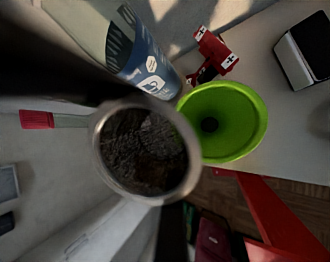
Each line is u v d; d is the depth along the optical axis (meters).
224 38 0.184
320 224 0.645
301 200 0.684
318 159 0.134
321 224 0.643
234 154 0.116
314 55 0.110
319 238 0.653
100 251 0.719
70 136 0.996
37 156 0.807
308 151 0.139
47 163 0.854
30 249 0.767
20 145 0.737
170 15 0.163
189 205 1.206
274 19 0.145
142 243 0.958
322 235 0.645
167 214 0.052
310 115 0.135
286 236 0.213
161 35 0.197
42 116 0.120
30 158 0.776
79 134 1.063
